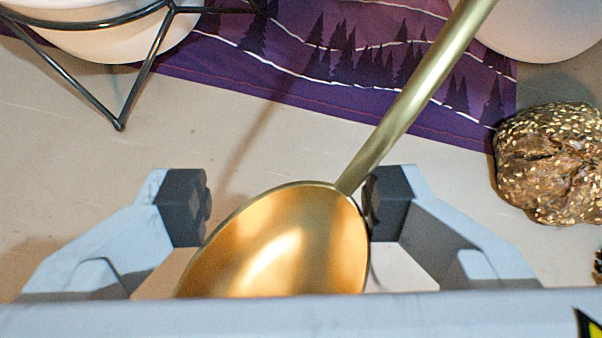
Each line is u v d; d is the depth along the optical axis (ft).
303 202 0.320
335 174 0.852
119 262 0.241
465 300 0.164
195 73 0.905
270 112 0.891
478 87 0.973
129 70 0.893
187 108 0.873
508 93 0.975
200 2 0.831
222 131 0.862
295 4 1.010
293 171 0.844
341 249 0.326
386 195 0.268
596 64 1.043
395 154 0.884
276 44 0.958
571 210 0.805
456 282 0.215
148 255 0.267
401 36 1.007
